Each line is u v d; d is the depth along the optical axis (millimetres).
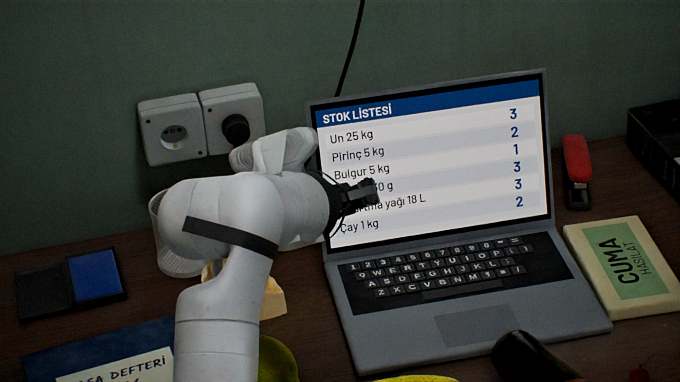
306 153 1178
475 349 1503
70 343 1534
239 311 993
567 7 1784
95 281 1656
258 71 1707
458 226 1680
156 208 1680
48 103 1648
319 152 1620
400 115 1625
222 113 1675
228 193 1007
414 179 1651
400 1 1706
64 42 1607
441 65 1781
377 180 1643
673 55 1883
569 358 1502
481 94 1636
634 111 1865
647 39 1853
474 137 1650
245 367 987
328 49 1717
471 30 1762
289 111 1755
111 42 1625
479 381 1477
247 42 1678
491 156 1661
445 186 1661
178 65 1669
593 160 1865
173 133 1692
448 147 1648
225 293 990
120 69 1649
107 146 1707
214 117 1675
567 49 1824
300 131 1175
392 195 1652
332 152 1622
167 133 1689
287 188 1115
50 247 1750
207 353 978
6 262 1725
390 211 1658
